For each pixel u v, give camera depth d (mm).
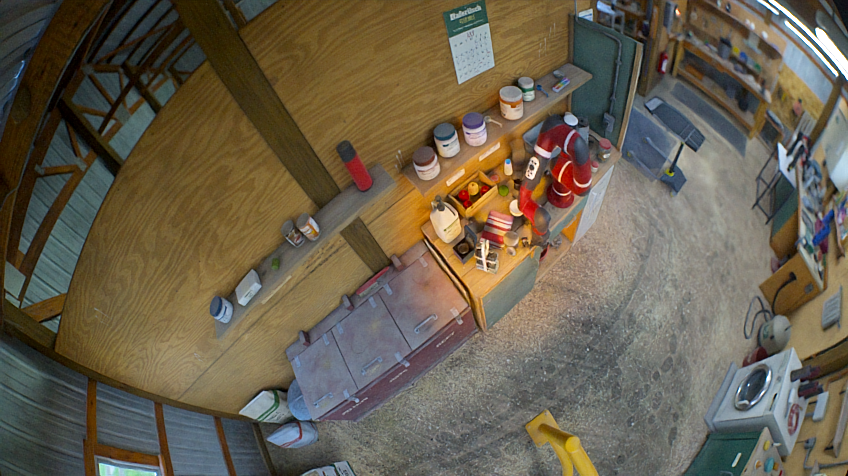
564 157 1405
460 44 1164
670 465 1167
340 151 1117
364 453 2123
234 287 1325
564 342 2089
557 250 2333
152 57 1533
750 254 1478
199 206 947
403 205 1715
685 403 1361
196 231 998
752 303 1273
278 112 944
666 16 1805
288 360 2053
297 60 849
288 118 988
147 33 2120
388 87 1153
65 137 917
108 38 1305
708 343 1463
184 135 734
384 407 2294
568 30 1407
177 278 1043
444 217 1657
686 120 1800
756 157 1760
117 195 620
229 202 1041
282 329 1780
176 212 878
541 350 2129
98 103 1509
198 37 549
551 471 1619
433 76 1231
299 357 1875
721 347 1364
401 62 1097
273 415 2074
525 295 2294
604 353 1914
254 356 1774
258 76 798
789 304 800
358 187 1315
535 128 1904
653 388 1582
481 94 1462
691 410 1298
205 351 1437
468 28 1116
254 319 1562
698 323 1598
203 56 4559
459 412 2103
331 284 1792
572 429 1729
